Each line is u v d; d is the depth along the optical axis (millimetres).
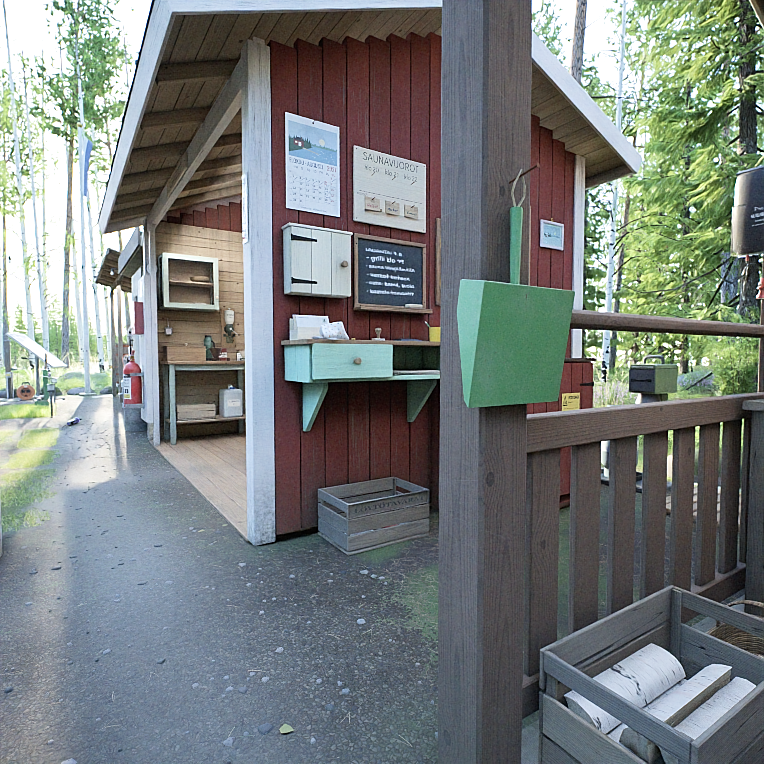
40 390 10437
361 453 2485
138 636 1494
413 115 2575
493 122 822
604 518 2575
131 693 1240
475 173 835
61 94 18737
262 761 1033
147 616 1607
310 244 2187
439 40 2648
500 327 791
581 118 3112
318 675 1310
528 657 1010
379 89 2456
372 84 2432
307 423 2256
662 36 9317
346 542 2100
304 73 2236
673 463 1320
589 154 3392
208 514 2641
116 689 1255
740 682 1045
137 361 6515
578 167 3307
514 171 855
